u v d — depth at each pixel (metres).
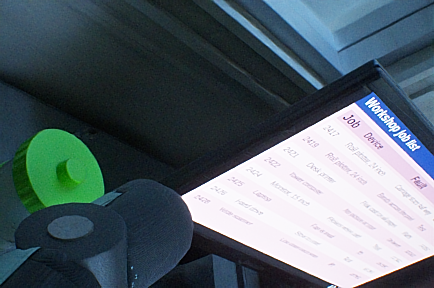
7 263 0.116
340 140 0.556
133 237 0.133
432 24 0.860
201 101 0.922
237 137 0.560
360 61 0.921
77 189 0.574
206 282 0.922
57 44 0.778
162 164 0.978
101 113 0.923
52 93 0.867
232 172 0.578
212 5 0.719
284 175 0.595
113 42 0.786
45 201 0.535
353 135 0.552
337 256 0.781
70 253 0.120
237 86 0.897
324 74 0.925
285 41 0.849
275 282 1.043
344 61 0.940
